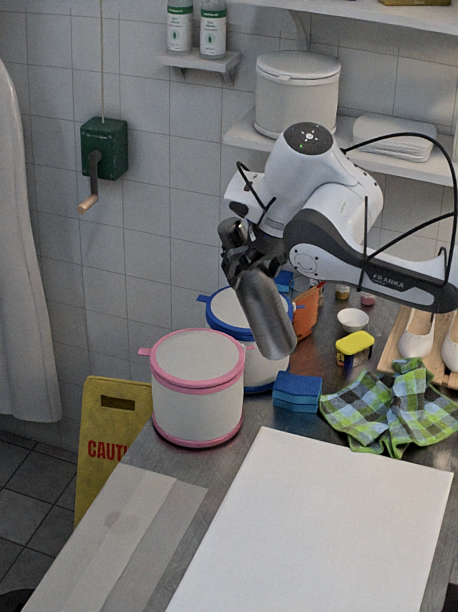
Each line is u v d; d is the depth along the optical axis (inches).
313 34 84.37
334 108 81.40
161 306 106.15
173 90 91.77
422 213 90.32
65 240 105.69
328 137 49.64
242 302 61.21
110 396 97.98
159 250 102.28
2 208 95.44
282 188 50.81
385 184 90.00
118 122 94.43
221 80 89.64
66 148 99.23
